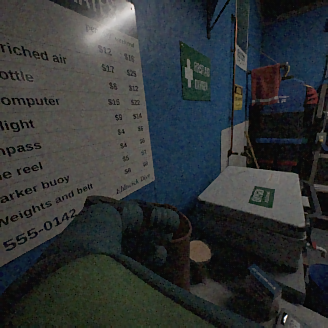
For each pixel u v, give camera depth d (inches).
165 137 22.67
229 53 40.98
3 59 9.06
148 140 19.51
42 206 11.34
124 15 15.00
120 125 15.96
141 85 17.64
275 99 56.01
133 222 2.39
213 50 32.77
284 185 26.34
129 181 17.73
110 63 14.37
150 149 19.99
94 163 14.16
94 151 14.04
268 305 15.71
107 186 15.50
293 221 18.05
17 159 9.99
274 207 20.85
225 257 21.86
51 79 10.97
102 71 13.85
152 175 20.85
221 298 18.26
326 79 65.14
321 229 72.07
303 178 83.89
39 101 10.57
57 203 12.10
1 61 9.00
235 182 29.02
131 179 17.94
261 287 16.09
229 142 49.55
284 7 74.87
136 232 2.62
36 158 10.76
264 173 31.83
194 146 30.44
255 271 17.16
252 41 61.00
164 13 19.75
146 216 2.70
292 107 58.55
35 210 11.03
